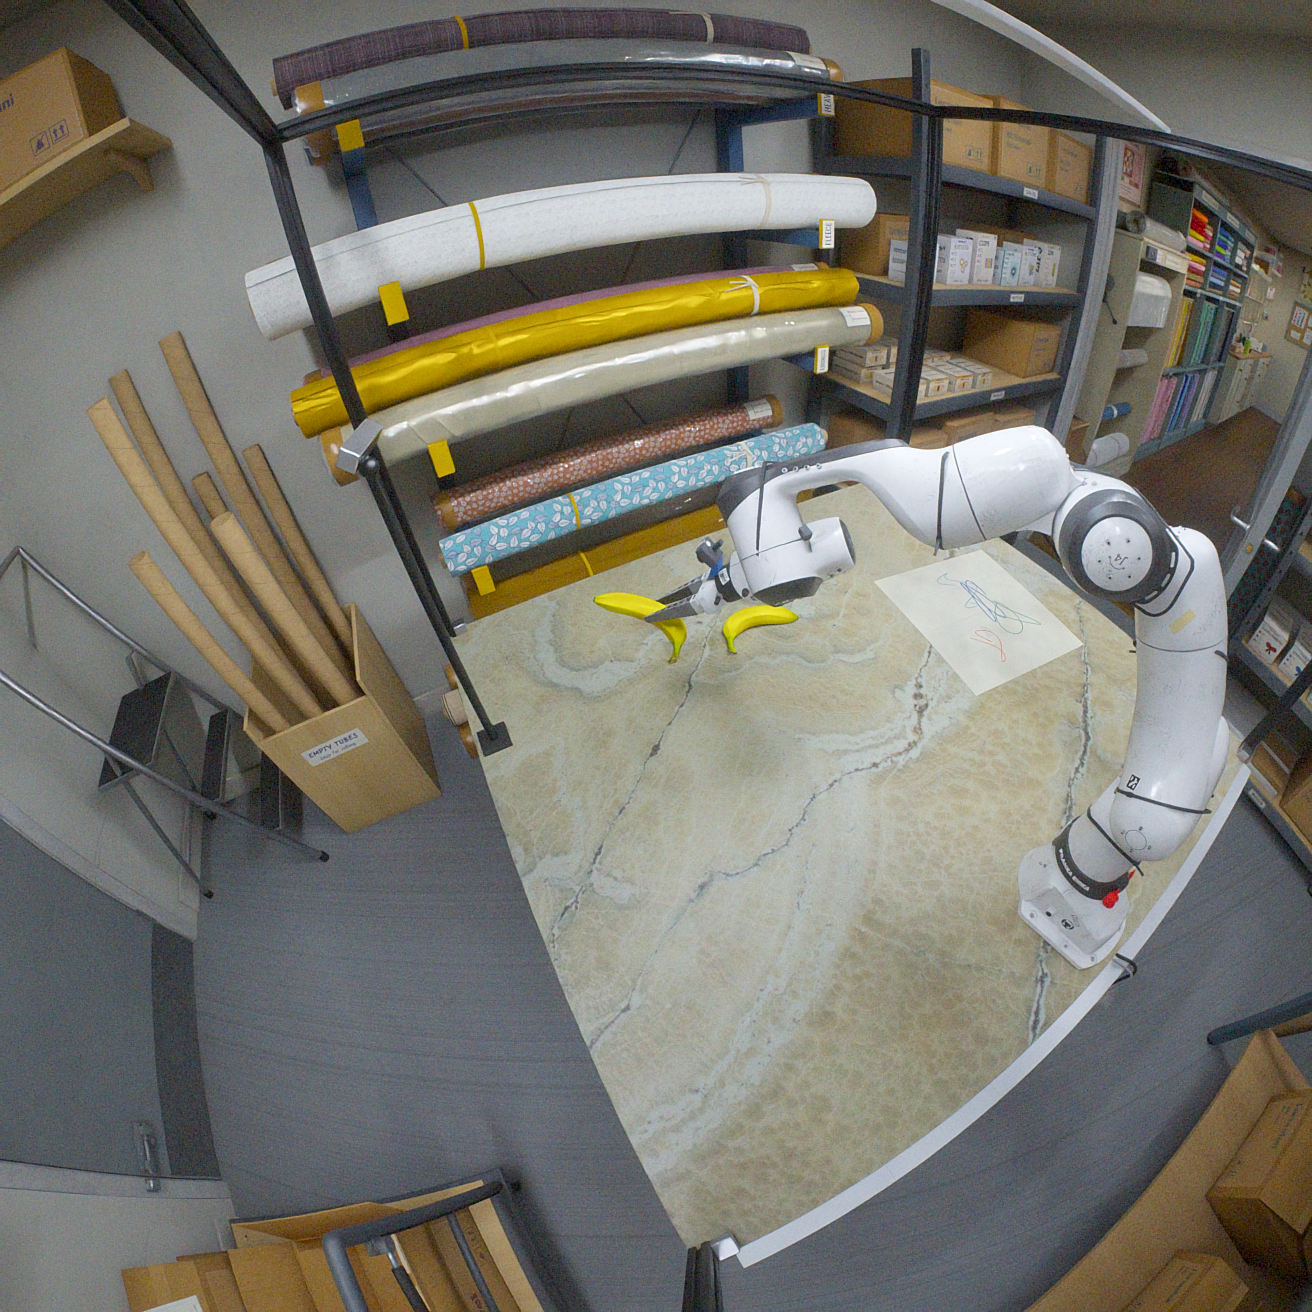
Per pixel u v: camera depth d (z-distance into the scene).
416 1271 0.495
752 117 0.987
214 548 1.243
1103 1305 0.364
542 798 0.940
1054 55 0.313
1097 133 0.534
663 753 0.982
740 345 1.173
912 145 0.956
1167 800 0.401
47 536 0.978
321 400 0.922
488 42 0.594
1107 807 0.554
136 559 0.878
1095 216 1.254
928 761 0.899
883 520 1.421
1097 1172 0.704
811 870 0.796
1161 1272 0.354
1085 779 0.814
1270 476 0.889
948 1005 0.616
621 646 1.182
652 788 0.934
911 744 0.929
